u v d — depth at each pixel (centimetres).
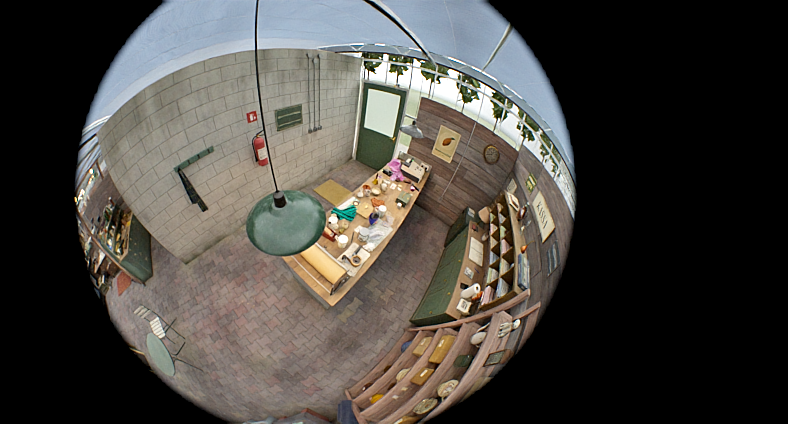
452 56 87.1
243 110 168.9
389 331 139.2
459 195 222.1
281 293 184.5
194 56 85.4
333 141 342.5
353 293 187.6
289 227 53.2
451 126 182.3
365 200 193.8
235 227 253.6
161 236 135.6
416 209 303.2
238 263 211.3
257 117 190.0
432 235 252.5
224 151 178.7
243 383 60.3
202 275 181.9
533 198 50.1
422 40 82.9
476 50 38.7
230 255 219.7
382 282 197.3
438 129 203.3
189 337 89.5
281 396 56.0
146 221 108.7
